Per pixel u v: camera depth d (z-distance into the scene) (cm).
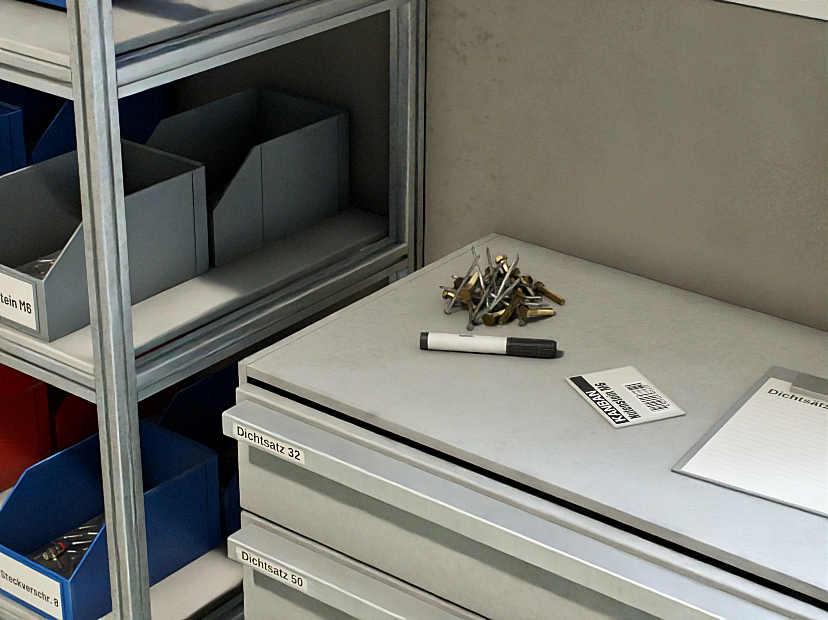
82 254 181.3
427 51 201.2
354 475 159.9
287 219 206.3
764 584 163.7
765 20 173.3
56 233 197.6
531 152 196.7
